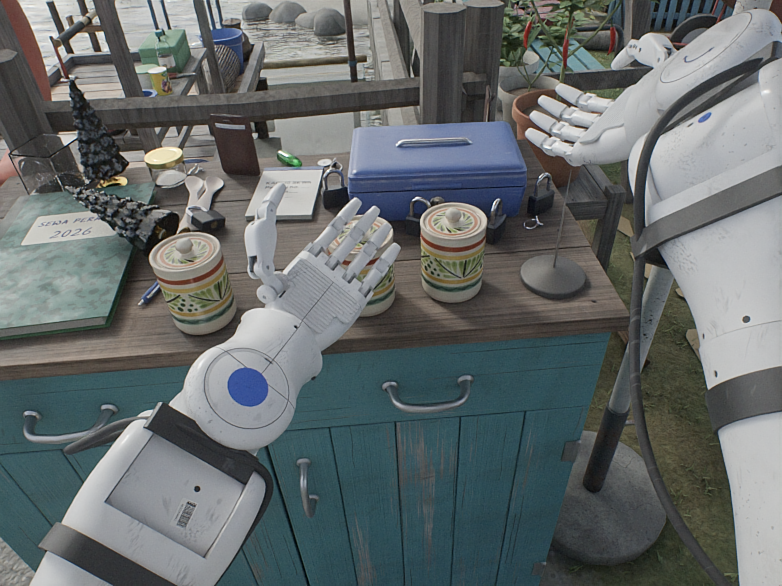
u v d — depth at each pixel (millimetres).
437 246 638
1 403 699
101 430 361
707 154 319
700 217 308
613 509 1341
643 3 1962
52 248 789
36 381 679
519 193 797
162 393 707
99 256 769
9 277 742
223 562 339
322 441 790
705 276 306
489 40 1093
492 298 693
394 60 2386
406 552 1013
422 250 667
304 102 1123
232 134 915
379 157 814
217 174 975
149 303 716
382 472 848
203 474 358
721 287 297
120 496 334
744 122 305
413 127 886
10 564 1372
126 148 2281
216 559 335
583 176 1515
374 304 663
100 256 769
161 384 696
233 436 368
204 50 2996
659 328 1885
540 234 793
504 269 736
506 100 1602
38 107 1036
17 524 873
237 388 383
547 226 808
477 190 793
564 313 667
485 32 1083
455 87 1051
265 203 500
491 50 1105
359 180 786
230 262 776
